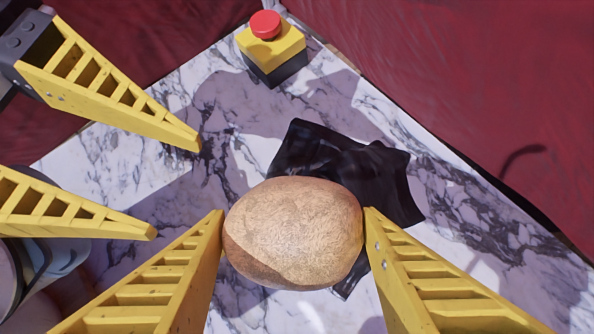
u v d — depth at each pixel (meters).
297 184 0.129
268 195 0.126
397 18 0.378
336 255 0.117
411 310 0.085
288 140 0.478
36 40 0.144
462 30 0.320
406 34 0.383
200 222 0.131
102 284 0.431
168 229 0.450
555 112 0.304
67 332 0.080
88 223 0.125
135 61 0.516
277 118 0.498
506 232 0.395
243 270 0.125
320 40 1.537
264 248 0.117
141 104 0.143
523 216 0.400
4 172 0.125
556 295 0.364
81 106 0.150
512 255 0.385
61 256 0.261
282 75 0.511
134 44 0.498
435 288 0.093
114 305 0.092
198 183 0.472
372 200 0.395
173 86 0.548
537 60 0.286
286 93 0.514
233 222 0.126
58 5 0.412
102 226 0.126
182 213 0.456
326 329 0.378
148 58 0.525
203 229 0.126
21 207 0.125
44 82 0.142
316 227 0.116
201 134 0.504
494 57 0.314
